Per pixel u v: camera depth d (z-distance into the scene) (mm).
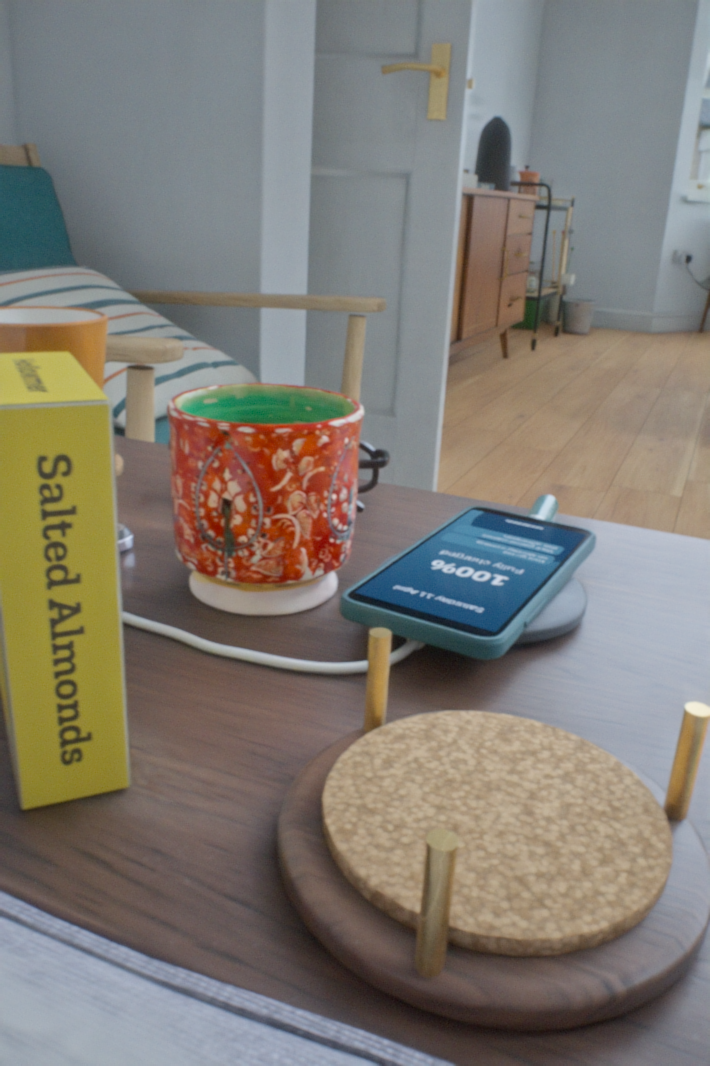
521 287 4351
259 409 421
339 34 1906
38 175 1584
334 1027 132
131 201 1757
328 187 2021
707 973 210
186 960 207
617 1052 189
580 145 5667
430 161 1912
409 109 1893
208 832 250
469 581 377
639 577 442
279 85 1620
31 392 227
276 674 335
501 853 223
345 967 207
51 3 1696
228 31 1571
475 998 190
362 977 203
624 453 2836
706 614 404
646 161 5540
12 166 1536
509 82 5095
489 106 4820
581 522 516
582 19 5438
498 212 3740
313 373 2178
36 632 236
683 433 3144
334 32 1909
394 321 2068
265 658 339
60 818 252
